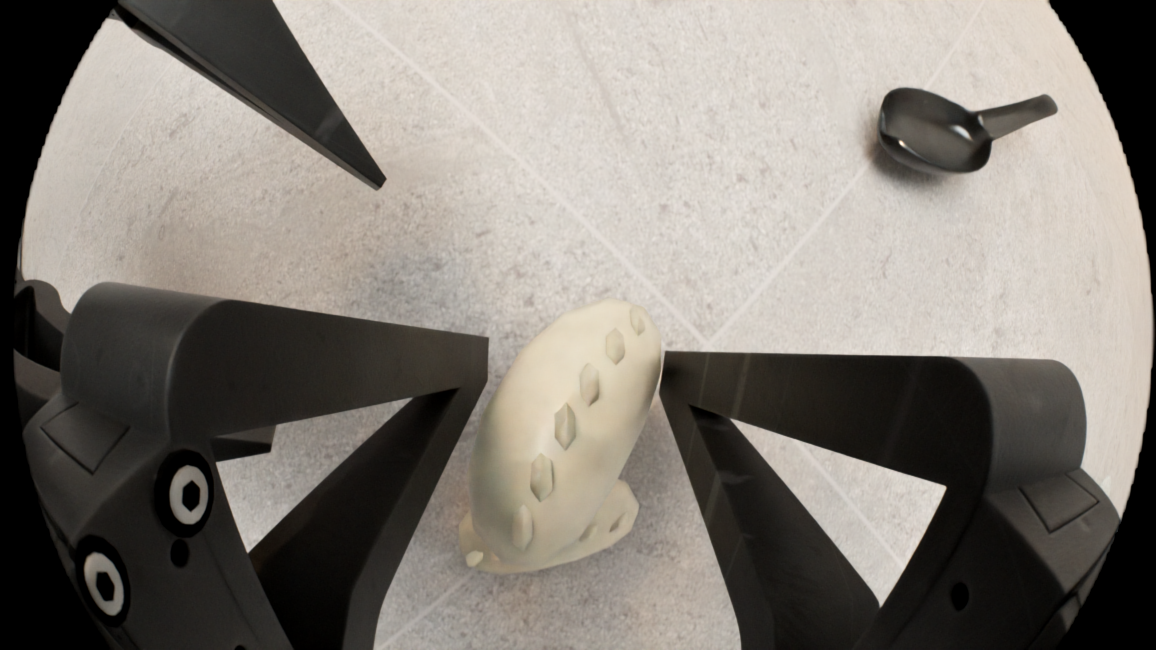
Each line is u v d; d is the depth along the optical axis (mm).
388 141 154
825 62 158
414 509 64
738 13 158
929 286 157
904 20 161
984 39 163
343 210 153
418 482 65
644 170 155
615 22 157
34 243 147
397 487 60
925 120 155
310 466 150
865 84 159
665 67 157
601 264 154
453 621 150
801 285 155
